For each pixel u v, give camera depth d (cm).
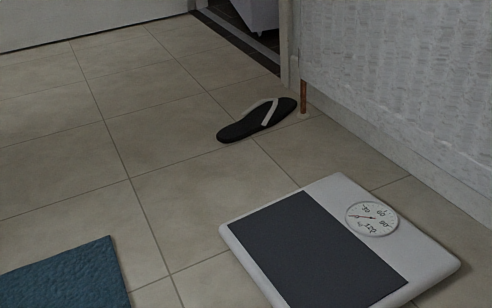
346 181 79.9
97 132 108.9
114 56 151.8
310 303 58.8
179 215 80.5
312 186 79.5
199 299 64.8
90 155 100.3
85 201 86.5
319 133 99.8
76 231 79.5
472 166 59.0
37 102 125.9
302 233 69.6
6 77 143.4
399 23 63.7
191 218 79.5
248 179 87.7
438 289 62.9
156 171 92.9
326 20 79.2
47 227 81.1
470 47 54.1
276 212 74.1
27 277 70.4
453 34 55.8
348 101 80.6
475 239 70.0
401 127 69.5
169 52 151.0
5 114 121.2
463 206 74.7
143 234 77.2
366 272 62.3
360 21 70.7
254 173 89.3
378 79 71.0
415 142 67.7
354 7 71.7
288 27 109.8
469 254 67.6
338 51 79.3
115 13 172.3
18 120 117.6
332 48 80.2
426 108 63.4
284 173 88.4
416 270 62.2
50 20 162.9
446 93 59.2
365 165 88.3
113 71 140.7
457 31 54.5
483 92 54.5
